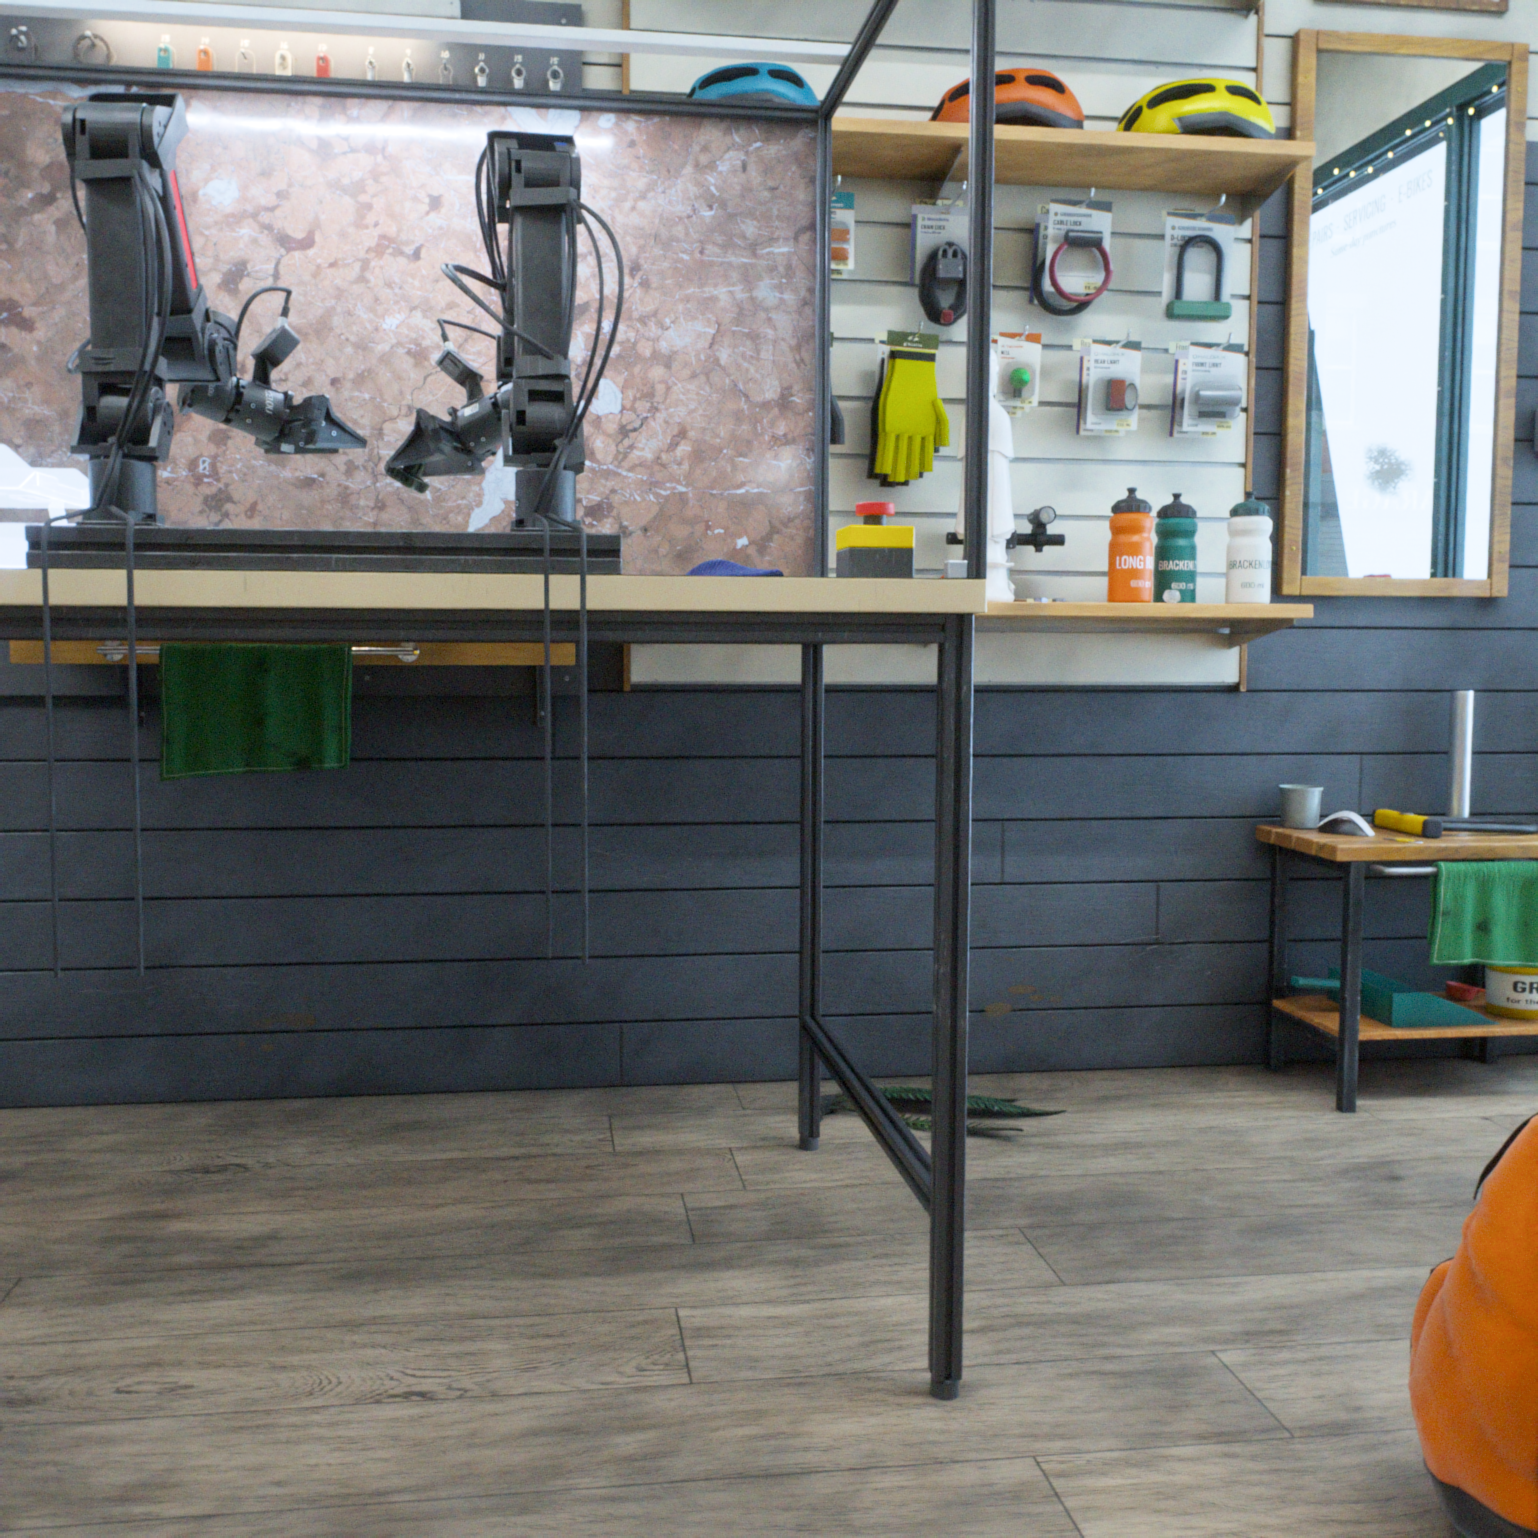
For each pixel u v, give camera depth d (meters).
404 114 2.218
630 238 2.278
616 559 1.481
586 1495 1.411
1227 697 2.827
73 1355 1.685
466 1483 1.431
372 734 2.616
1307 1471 1.459
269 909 2.612
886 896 2.763
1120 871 2.823
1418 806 2.896
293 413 1.744
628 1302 1.828
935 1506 1.396
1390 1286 1.884
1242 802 2.846
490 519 2.279
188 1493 1.412
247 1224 2.069
